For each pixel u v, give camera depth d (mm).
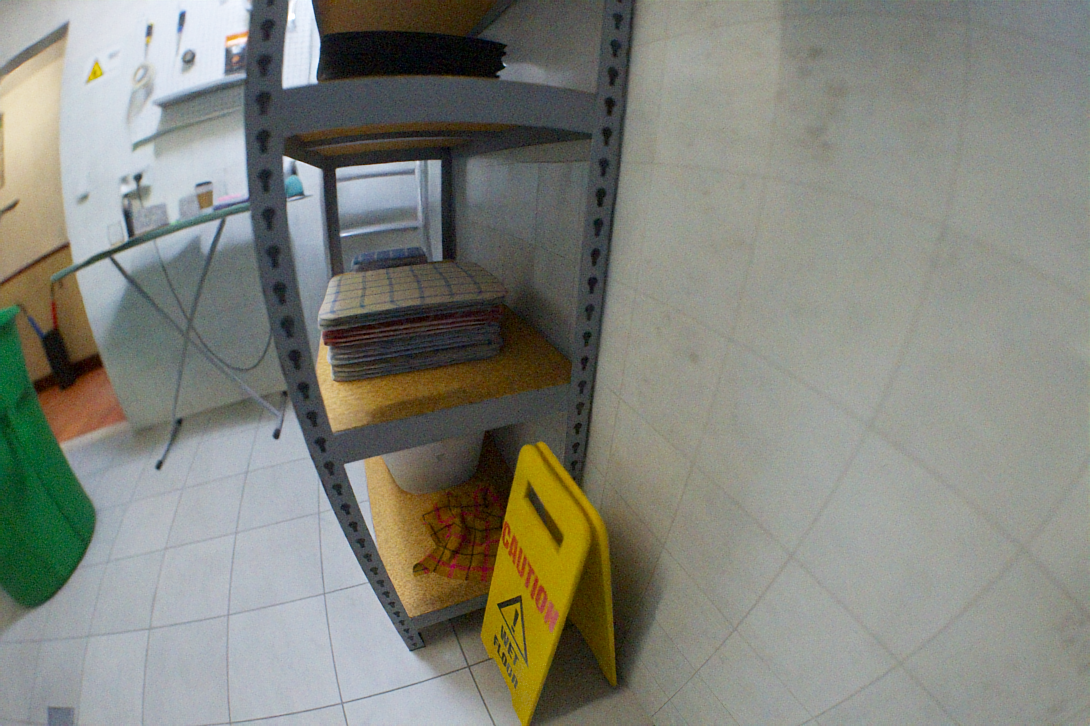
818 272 247
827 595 287
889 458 226
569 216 537
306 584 820
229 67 668
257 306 1309
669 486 475
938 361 181
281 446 1241
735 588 397
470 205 952
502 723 632
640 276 435
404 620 666
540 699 685
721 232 318
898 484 221
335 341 474
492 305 554
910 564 213
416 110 281
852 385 245
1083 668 67
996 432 150
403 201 1419
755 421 338
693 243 351
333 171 864
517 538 530
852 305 230
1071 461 102
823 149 207
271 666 616
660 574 531
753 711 387
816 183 223
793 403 297
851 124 180
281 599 765
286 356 342
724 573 410
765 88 223
